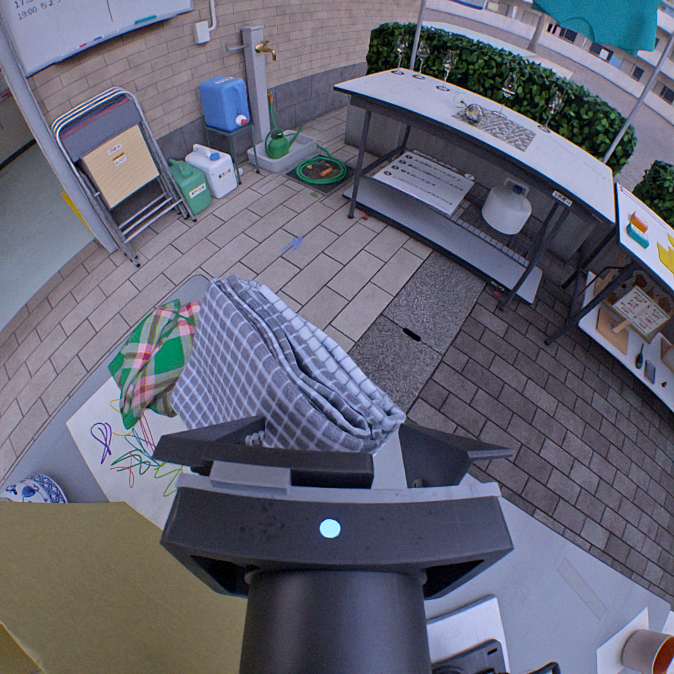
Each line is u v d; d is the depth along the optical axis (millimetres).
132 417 376
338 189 1813
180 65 1173
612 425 1161
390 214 1602
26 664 83
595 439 1130
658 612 238
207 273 1463
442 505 79
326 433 159
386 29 1291
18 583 91
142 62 1001
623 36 504
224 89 1256
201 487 80
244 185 1807
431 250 1598
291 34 1519
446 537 71
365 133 1195
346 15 1675
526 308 1457
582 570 312
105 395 418
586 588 295
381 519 76
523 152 871
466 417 1181
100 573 166
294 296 1414
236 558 65
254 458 85
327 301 1409
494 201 1208
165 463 381
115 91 971
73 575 139
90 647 87
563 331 1233
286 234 1600
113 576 174
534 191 1483
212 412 243
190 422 254
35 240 1590
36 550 132
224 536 68
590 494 1008
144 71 1047
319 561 65
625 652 208
